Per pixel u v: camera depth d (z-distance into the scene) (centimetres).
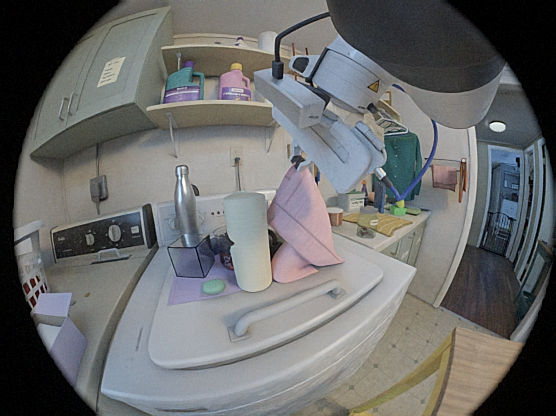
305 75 13.7
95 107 16.5
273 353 15.6
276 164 88.9
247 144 78.3
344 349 19.7
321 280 28.2
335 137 16.9
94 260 28.6
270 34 46.2
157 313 17.3
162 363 9.6
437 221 89.7
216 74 56.2
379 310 21.1
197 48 32.6
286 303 17.9
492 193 217.0
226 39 50.4
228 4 23.6
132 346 10.7
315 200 27.0
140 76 23.0
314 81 12.8
